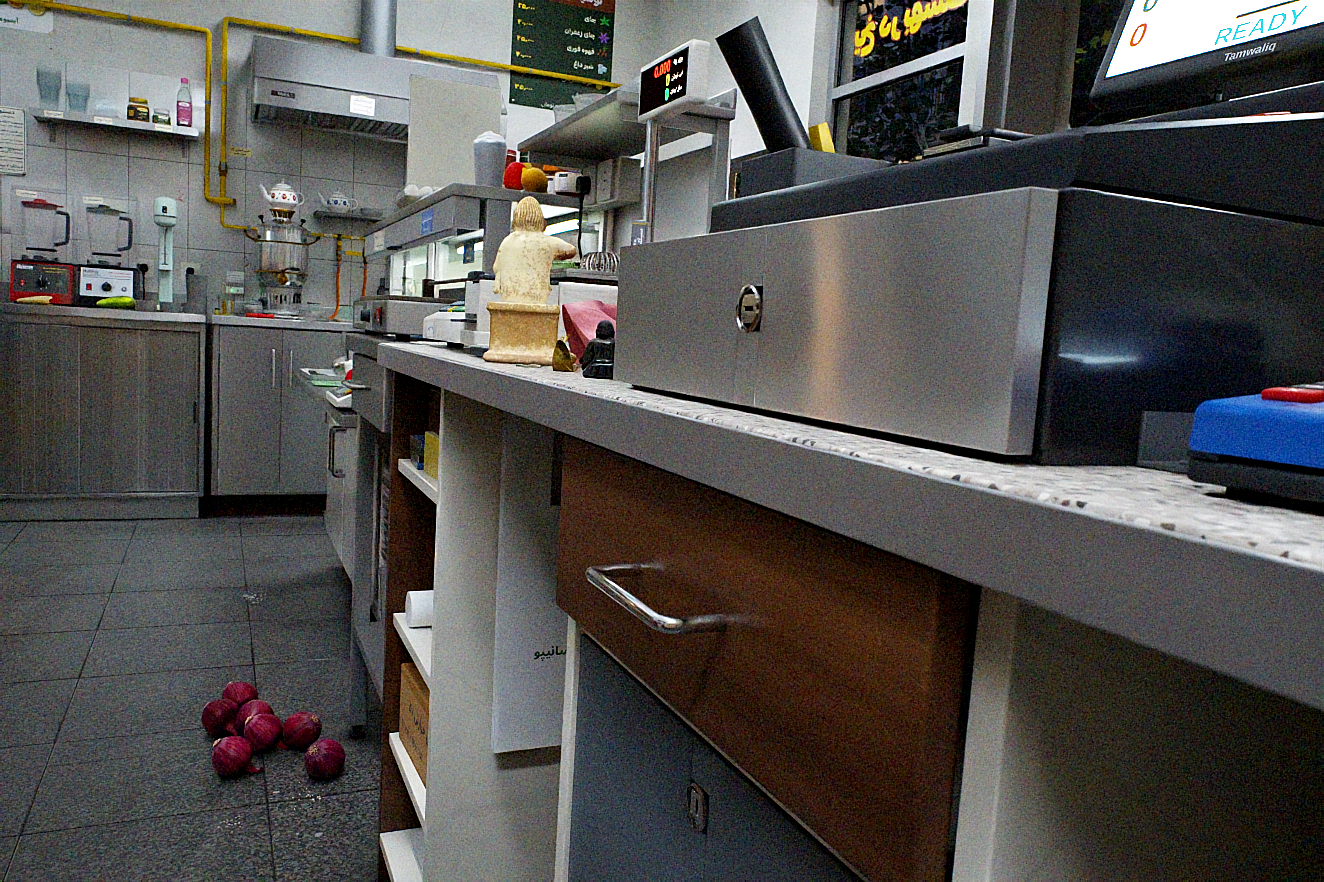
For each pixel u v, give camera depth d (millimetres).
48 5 4378
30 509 4119
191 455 4339
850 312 460
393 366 1394
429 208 2469
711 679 506
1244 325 412
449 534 1223
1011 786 348
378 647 2037
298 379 3354
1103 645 359
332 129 4904
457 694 1252
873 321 444
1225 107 528
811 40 4125
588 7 5415
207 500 4784
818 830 415
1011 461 385
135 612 2997
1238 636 239
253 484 4439
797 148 720
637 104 1694
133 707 2296
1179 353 398
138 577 3378
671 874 599
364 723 2201
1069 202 365
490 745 1279
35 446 4076
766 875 496
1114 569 272
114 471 4224
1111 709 365
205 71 4664
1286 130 448
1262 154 444
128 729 2176
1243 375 415
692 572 528
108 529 4055
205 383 4546
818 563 418
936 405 404
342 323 4507
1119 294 380
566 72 5409
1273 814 413
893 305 431
